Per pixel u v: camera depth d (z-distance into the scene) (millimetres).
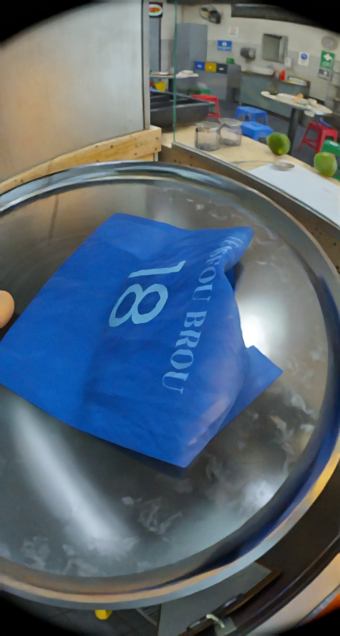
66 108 516
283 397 309
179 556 209
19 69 364
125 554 208
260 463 266
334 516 326
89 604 150
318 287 401
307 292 402
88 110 556
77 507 234
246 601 251
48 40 345
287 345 349
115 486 251
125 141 671
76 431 283
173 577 183
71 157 607
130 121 651
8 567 172
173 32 4266
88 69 466
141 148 718
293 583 224
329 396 300
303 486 229
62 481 249
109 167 591
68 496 240
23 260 438
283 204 592
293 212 583
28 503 230
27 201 556
